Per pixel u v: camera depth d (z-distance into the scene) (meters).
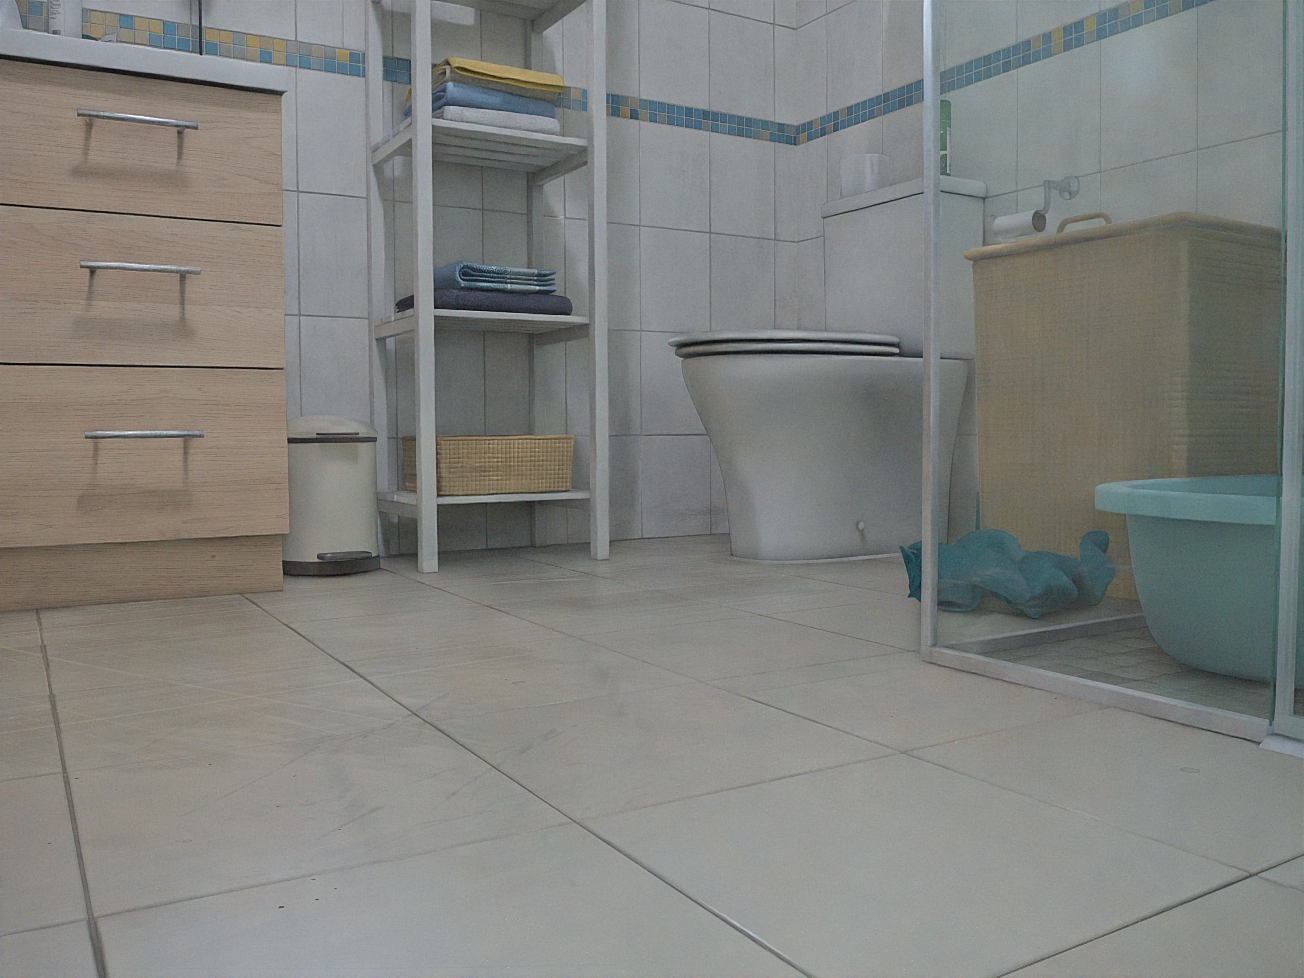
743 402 2.110
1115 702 1.037
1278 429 0.897
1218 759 0.873
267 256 1.744
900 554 2.299
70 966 0.540
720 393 2.127
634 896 0.628
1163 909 0.603
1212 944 0.557
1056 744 0.922
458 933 0.581
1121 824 0.732
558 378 2.546
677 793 0.807
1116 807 0.766
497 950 0.562
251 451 1.746
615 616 1.575
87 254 1.610
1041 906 0.608
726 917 0.601
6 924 0.586
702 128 2.718
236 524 1.739
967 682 1.151
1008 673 1.149
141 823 0.743
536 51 2.444
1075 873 0.652
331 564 2.030
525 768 0.868
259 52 2.171
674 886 0.646
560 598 1.746
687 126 2.694
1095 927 0.581
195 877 0.653
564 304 2.234
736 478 2.204
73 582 1.674
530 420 2.501
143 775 0.848
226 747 0.929
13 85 1.548
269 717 1.026
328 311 2.267
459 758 0.896
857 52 2.652
